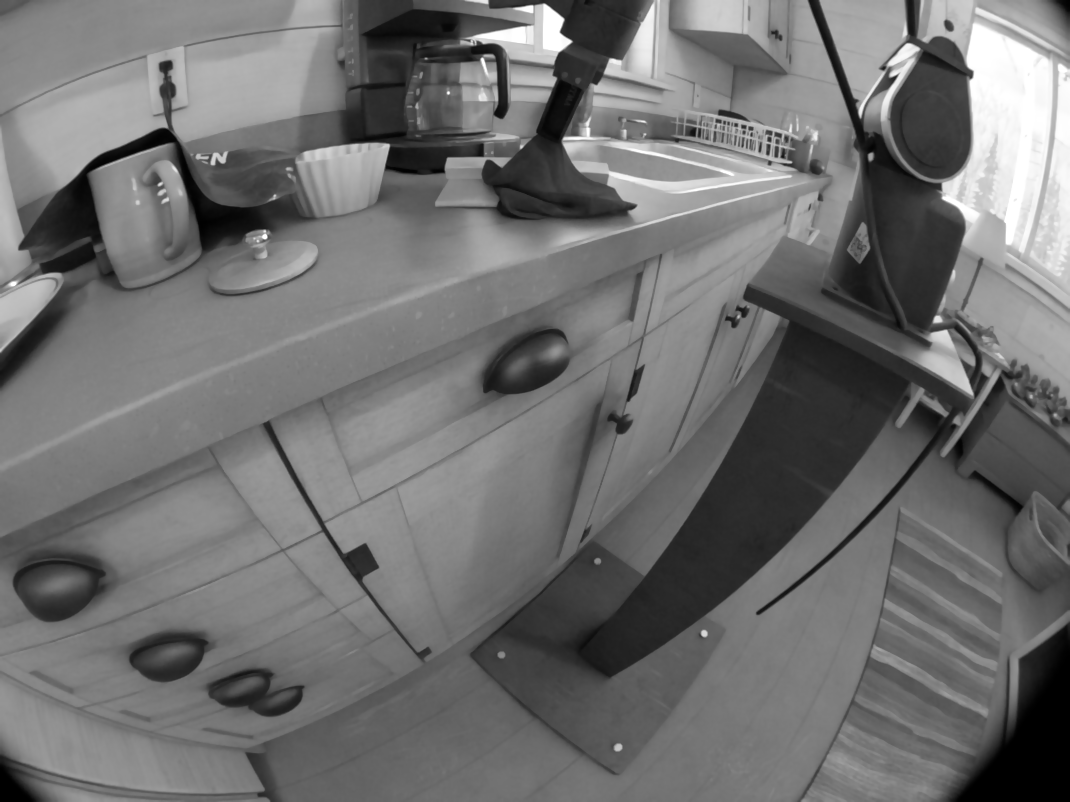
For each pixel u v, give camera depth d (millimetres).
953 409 151
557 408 432
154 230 209
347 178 314
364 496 293
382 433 288
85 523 142
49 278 203
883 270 157
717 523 313
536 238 275
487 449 377
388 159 528
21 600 87
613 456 652
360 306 192
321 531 279
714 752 429
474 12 406
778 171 902
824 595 693
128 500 157
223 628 252
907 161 123
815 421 217
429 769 461
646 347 529
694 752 443
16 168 277
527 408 390
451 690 630
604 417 537
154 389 131
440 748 507
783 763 340
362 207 347
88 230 232
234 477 207
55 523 120
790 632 637
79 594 121
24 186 303
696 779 382
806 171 1120
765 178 695
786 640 622
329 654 374
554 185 340
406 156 490
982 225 709
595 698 595
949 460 935
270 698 328
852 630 570
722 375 1098
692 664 628
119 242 195
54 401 115
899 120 116
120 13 295
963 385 111
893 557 698
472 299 230
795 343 216
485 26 480
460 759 486
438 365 296
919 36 89
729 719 491
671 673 620
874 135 145
